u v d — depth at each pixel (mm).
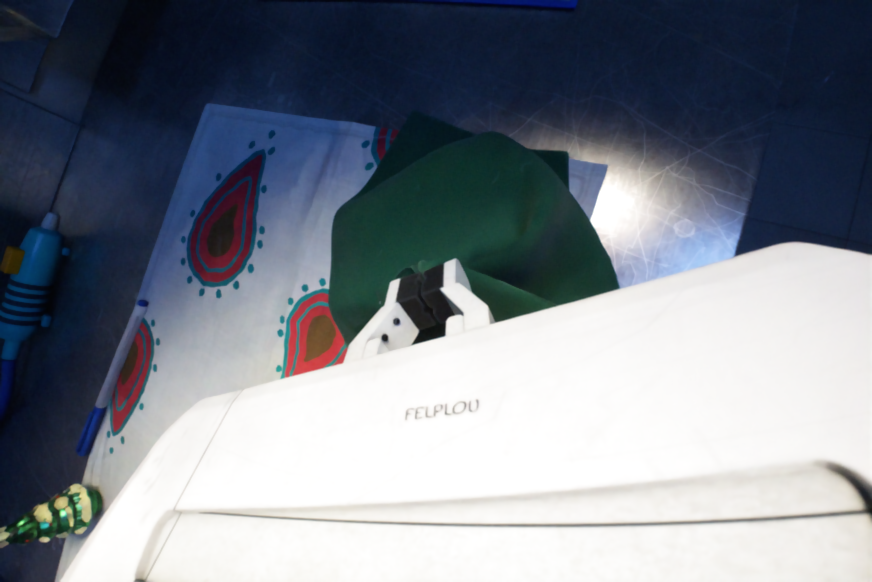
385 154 189
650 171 146
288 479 70
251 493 72
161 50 286
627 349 56
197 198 239
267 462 77
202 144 246
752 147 134
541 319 70
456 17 189
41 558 254
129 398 236
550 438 52
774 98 133
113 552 74
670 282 62
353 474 64
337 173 199
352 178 196
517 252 123
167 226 246
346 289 157
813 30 657
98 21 310
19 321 267
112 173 284
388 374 79
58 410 267
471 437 58
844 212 770
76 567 71
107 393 240
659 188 144
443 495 53
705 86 143
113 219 274
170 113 267
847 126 787
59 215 281
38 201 303
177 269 236
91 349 261
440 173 143
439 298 115
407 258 145
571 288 147
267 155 221
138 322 237
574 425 52
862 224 754
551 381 59
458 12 189
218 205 231
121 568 71
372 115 199
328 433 75
